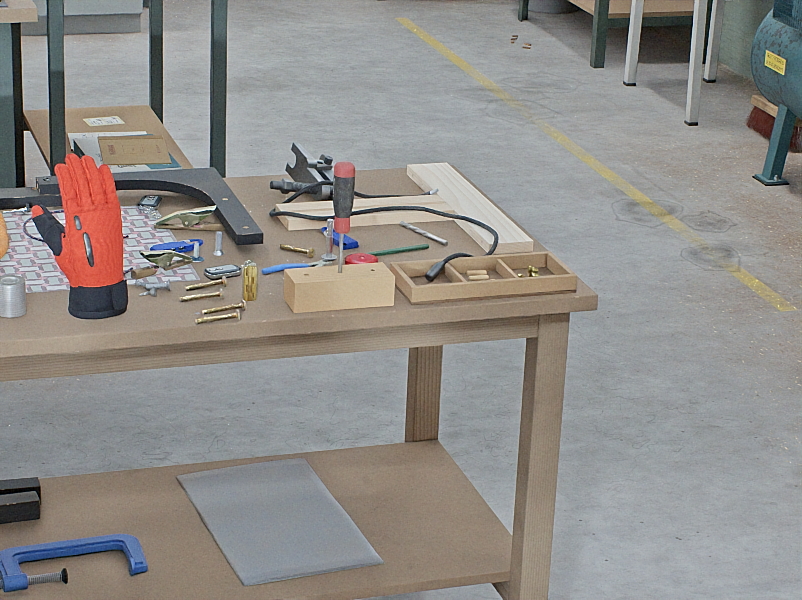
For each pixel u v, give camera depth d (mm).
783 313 4925
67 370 2772
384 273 2869
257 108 6467
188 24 7517
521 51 7341
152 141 5129
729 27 7167
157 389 4332
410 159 6010
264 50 7192
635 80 7013
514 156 6085
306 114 6425
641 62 7261
